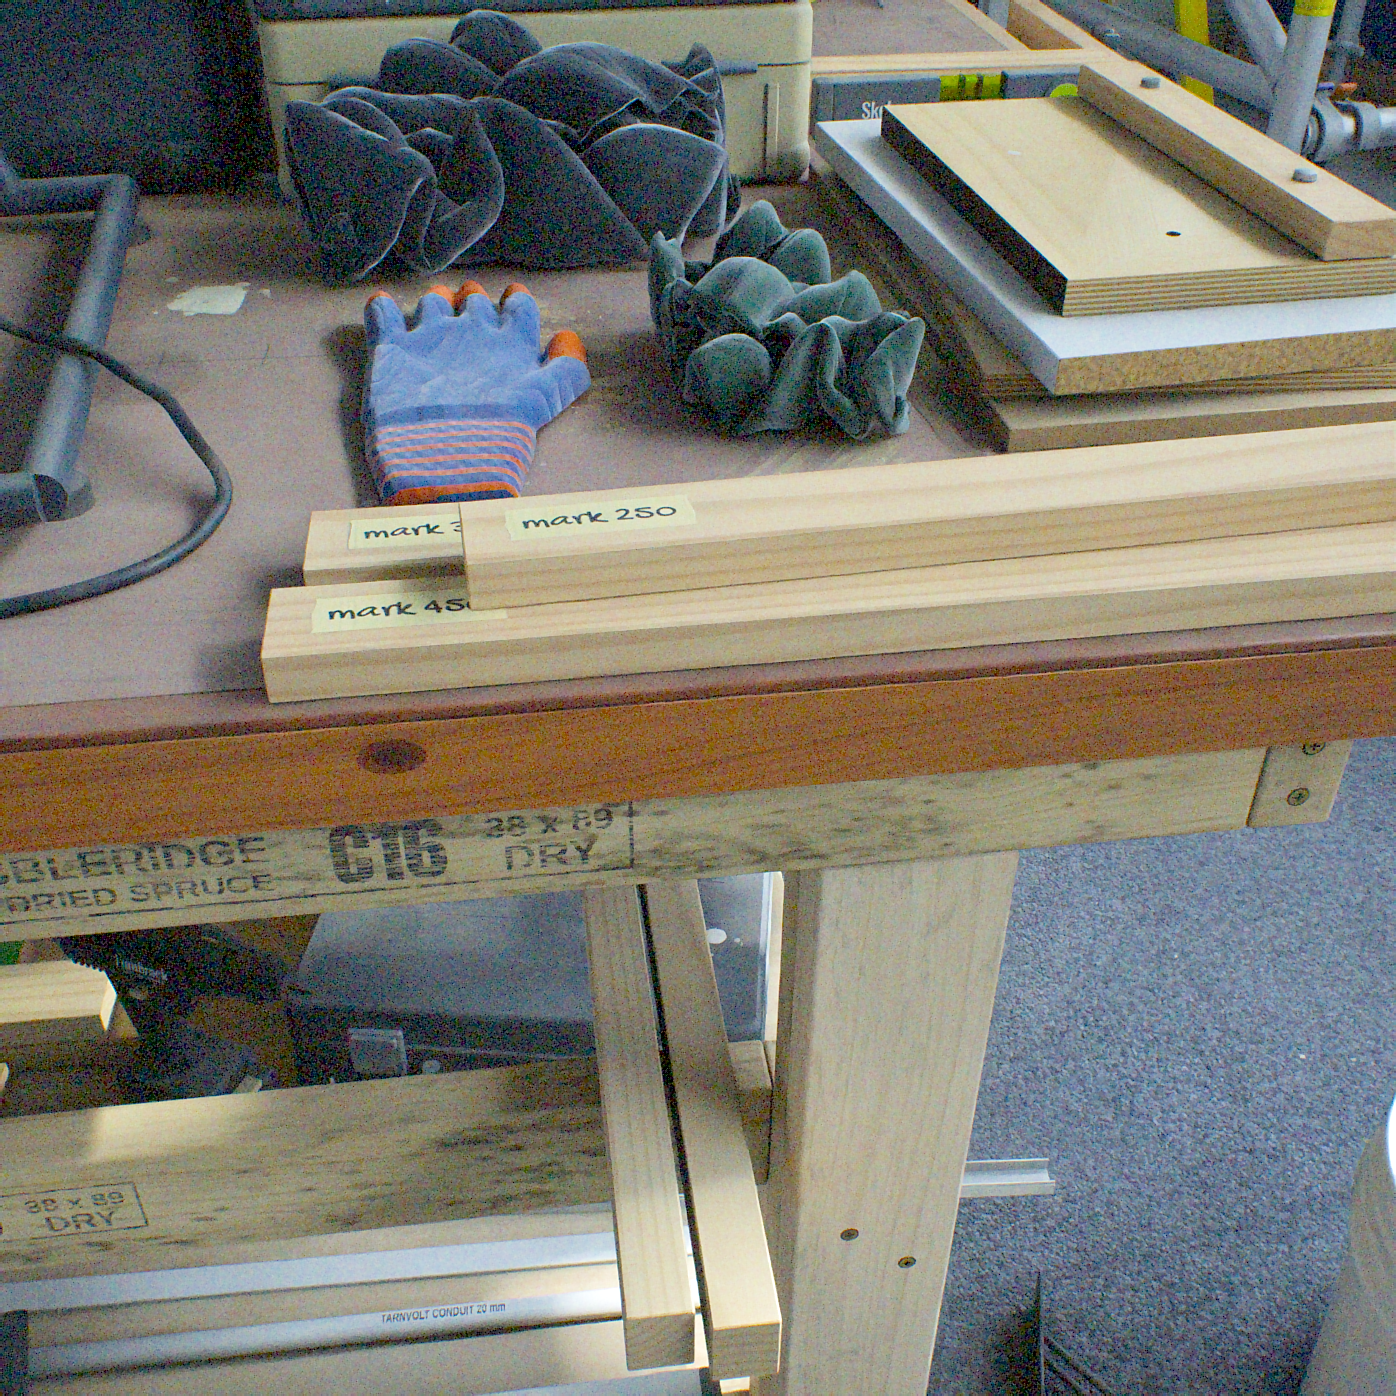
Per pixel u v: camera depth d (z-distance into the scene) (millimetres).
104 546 607
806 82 956
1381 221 696
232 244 894
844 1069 714
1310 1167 1493
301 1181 828
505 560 519
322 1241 1186
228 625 560
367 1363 1085
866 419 667
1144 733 570
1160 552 564
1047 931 1758
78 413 649
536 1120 824
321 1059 1271
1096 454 583
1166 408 686
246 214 938
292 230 914
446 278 849
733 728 542
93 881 586
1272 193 736
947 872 646
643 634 524
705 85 857
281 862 593
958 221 803
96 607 570
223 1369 1081
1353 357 691
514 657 522
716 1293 685
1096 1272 1399
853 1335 854
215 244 894
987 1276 1395
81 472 636
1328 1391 1190
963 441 685
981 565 556
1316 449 587
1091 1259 1410
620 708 530
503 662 523
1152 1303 1373
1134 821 643
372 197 800
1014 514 548
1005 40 1316
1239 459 580
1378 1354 1099
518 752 535
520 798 548
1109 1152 1507
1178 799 639
